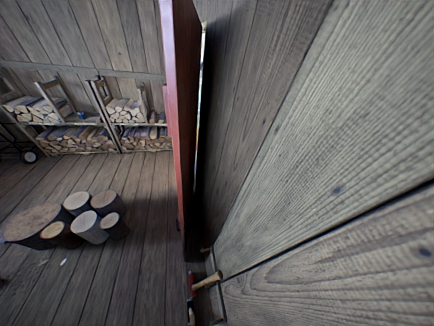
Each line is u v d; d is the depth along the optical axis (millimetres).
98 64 1993
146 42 1940
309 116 227
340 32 179
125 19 1748
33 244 1302
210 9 763
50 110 1920
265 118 341
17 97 2058
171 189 2192
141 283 1323
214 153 849
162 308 1217
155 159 2688
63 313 1131
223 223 753
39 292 1202
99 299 1213
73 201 1471
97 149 2494
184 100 368
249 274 476
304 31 228
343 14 175
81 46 1831
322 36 201
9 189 1875
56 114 1961
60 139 2236
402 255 139
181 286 1340
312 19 214
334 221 200
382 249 152
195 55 565
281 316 324
